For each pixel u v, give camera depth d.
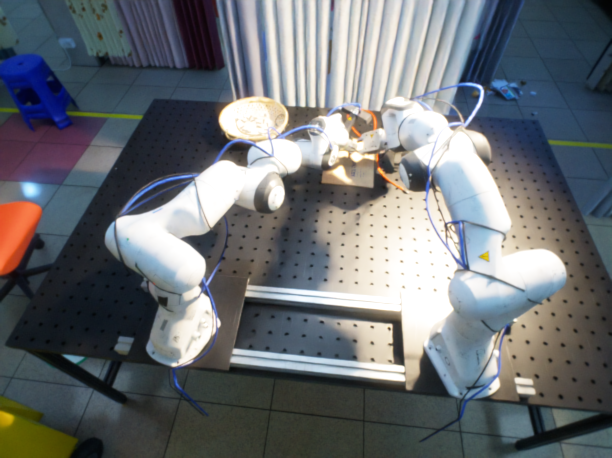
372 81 1.901
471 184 0.762
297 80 1.877
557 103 3.189
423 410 1.715
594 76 3.224
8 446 1.144
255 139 1.562
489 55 3.153
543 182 1.483
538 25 4.103
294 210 1.405
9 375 1.828
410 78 1.768
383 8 1.593
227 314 1.098
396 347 1.079
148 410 1.726
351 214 1.390
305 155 1.304
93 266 1.260
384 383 1.018
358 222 1.366
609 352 1.062
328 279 1.220
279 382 1.798
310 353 1.071
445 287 1.198
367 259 1.267
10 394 1.773
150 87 3.402
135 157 1.599
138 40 3.398
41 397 1.764
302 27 1.661
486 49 3.099
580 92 3.290
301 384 1.792
